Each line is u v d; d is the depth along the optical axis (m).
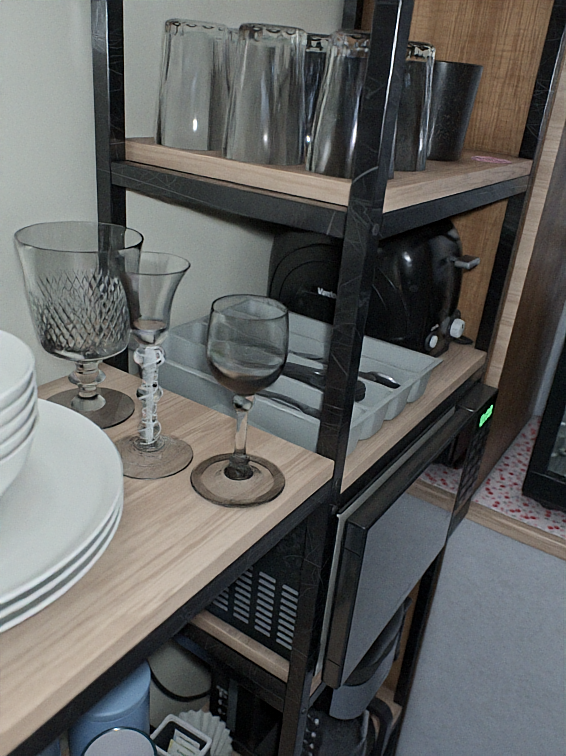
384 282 0.792
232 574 0.482
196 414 0.635
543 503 1.019
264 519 0.500
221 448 0.583
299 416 0.620
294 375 0.723
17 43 0.539
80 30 0.583
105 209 0.646
